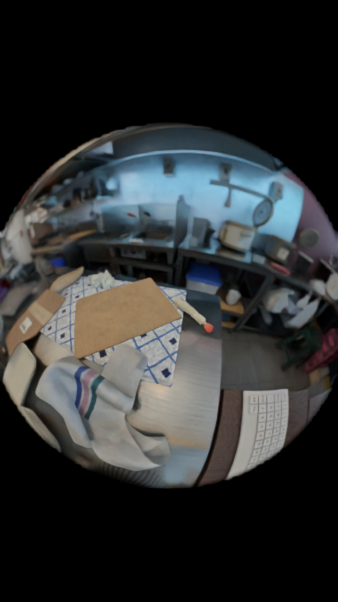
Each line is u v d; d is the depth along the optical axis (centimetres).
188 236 102.6
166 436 12.6
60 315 28.2
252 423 12.2
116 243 82.5
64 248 92.8
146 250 85.3
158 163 68.2
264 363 92.3
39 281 43.1
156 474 6.7
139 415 15.0
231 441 10.9
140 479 5.3
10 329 20.6
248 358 97.7
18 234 172.8
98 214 120.3
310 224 52.4
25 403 8.4
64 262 113.2
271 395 14.8
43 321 25.5
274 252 78.3
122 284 40.0
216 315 31.9
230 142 26.2
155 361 21.9
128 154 57.1
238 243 74.9
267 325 110.4
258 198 67.4
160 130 25.0
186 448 11.0
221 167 55.4
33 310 28.2
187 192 86.2
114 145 37.9
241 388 78.1
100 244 98.5
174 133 28.9
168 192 90.1
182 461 9.1
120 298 33.8
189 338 26.5
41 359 18.3
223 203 84.1
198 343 25.6
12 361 12.8
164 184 84.7
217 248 80.3
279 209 64.2
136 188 91.7
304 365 74.8
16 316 25.4
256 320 115.5
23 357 16.0
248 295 144.3
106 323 27.3
